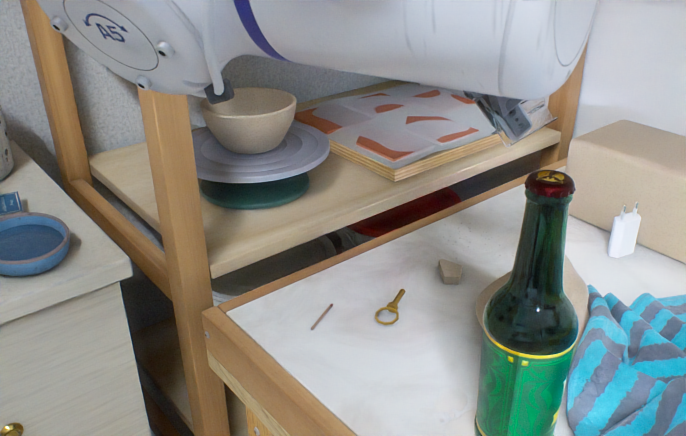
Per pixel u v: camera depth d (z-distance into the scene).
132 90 0.998
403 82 1.295
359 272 0.727
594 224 0.813
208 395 0.772
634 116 1.006
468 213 0.850
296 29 0.263
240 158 0.812
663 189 0.727
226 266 0.717
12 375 0.605
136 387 0.701
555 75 0.242
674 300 0.674
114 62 0.332
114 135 1.007
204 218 0.799
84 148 0.933
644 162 0.739
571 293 0.568
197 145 0.849
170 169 0.630
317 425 0.532
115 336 0.661
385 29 0.240
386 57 0.253
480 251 0.766
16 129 0.913
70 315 0.621
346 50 0.261
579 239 0.790
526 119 0.519
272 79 1.152
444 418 0.535
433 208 1.146
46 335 0.612
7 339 0.590
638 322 0.591
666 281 0.710
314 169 0.926
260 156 0.816
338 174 0.911
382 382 0.573
